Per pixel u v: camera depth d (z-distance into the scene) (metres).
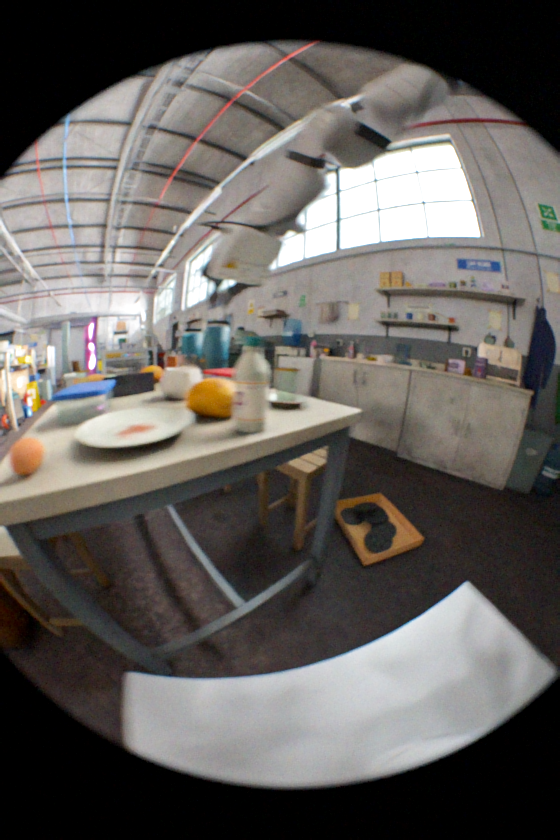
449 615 0.115
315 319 2.961
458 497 1.288
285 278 3.215
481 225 1.151
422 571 0.745
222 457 0.288
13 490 0.099
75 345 7.634
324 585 0.735
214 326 0.784
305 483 0.825
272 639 0.489
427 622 0.115
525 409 1.029
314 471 0.820
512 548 0.695
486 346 1.343
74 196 2.094
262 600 0.509
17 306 4.254
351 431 2.236
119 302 8.843
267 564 0.838
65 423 0.303
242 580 0.737
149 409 0.384
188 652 0.382
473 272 1.426
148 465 0.221
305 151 0.127
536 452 1.075
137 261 7.579
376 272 2.195
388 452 2.019
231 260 0.264
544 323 0.994
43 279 4.934
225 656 0.400
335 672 0.086
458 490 1.376
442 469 1.585
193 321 5.811
